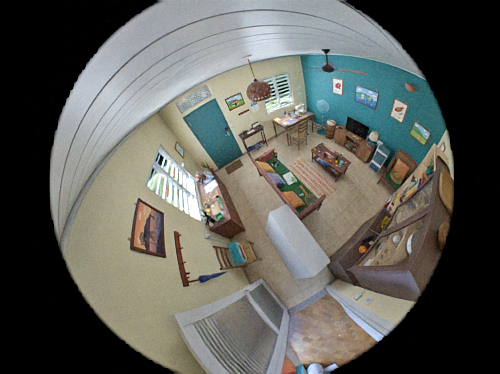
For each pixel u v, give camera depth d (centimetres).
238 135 353.7
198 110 257.8
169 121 236.6
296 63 247.8
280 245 181.4
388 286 27.8
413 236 32.7
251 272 202.3
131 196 75.2
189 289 74.7
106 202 46.0
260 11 7.1
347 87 188.8
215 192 234.7
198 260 117.4
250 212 283.8
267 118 359.6
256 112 330.2
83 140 8.7
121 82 8.7
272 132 406.4
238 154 408.4
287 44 46.7
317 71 229.8
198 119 272.2
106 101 8.9
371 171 225.7
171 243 96.2
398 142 135.7
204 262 124.7
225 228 208.2
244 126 347.1
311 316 113.9
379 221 107.1
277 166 284.1
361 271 62.3
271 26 15.0
